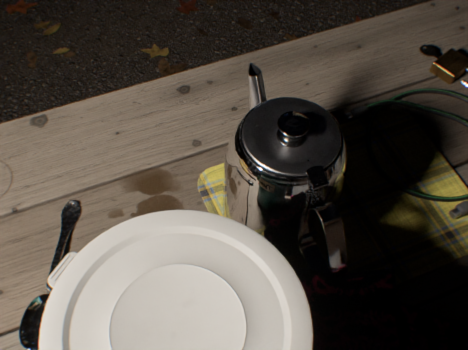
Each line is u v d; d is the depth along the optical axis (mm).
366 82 890
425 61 918
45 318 467
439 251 735
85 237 733
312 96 871
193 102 857
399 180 790
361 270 717
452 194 781
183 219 520
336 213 614
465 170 808
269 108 656
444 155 821
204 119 841
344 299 652
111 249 503
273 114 653
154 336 466
